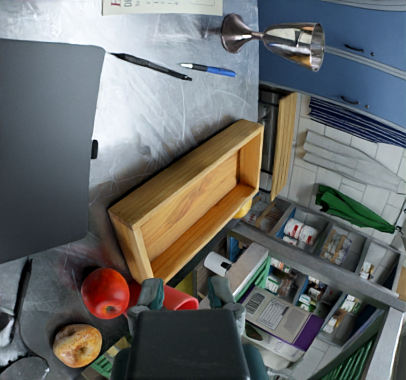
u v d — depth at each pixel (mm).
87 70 236
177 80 361
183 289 804
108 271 348
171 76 350
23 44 172
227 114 489
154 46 307
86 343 346
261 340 647
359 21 1007
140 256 355
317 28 341
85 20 222
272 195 2283
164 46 319
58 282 319
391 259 2074
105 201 342
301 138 2170
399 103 1102
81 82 237
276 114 2203
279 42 348
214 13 356
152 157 381
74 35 222
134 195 362
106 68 270
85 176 284
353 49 1095
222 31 386
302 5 1159
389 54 998
